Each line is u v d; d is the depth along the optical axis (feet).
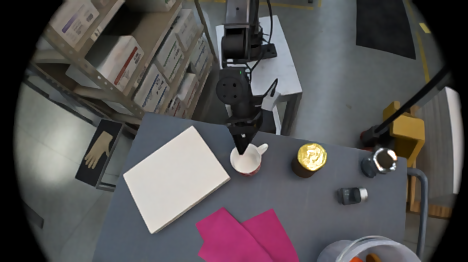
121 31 3.528
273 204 1.836
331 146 1.949
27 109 6.735
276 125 4.539
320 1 6.460
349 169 1.851
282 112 5.169
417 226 3.814
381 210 1.685
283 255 1.673
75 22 1.961
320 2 6.441
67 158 5.582
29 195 5.347
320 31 5.965
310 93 5.255
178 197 1.873
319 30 5.984
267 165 1.967
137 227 1.917
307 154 1.557
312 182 1.857
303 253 1.661
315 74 5.439
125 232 1.913
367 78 5.199
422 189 1.733
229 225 1.800
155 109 3.874
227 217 1.818
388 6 6.067
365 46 5.553
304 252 1.663
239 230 1.761
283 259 1.653
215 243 1.758
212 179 1.891
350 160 1.878
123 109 3.785
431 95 4.782
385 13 5.954
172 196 1.884
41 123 6.284
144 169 2.017
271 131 4.220
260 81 2.555
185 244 1.810
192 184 1.899
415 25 5.685
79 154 5.565
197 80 5.288
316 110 5.066
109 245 1.884
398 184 1.737
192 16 4.306
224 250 1.726
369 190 1.760
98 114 4.001
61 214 4.981
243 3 1.355
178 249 1.801
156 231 1.835
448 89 3.190
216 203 1.905
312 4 6.445
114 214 1.991
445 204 3.329
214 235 1.793
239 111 1.577
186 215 1.901
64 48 1.823
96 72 2.311
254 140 2.075
